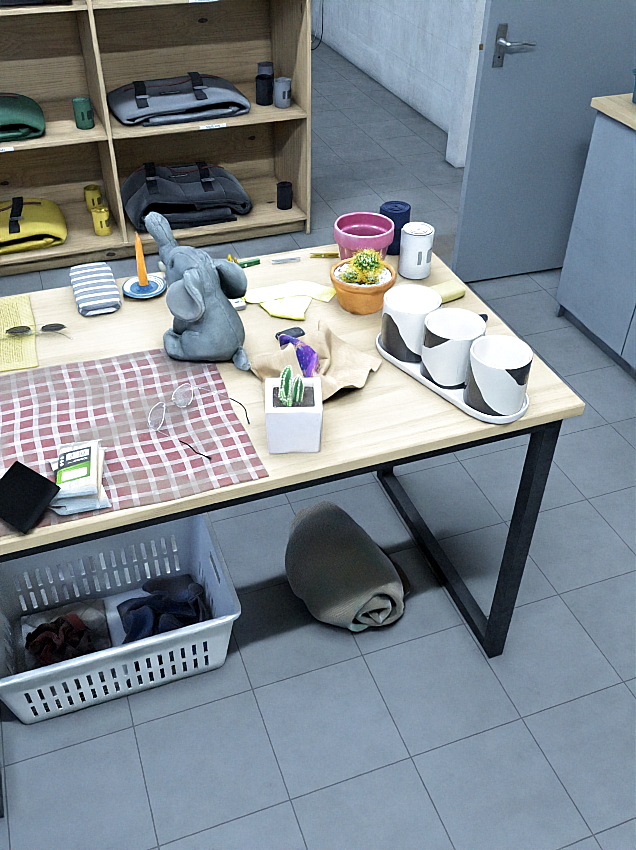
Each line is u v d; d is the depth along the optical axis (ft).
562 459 9.032
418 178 15.073
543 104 10.629
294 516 8.304
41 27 11.672
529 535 6.075
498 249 11.842
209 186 12.658
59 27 11.751
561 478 8.791
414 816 5.957
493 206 11.357
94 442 4.671
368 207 14.069
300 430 4.711
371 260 5.941
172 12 12.148
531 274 12.292
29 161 12.722
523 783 6.159
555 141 11.029
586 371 10.345
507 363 5.205
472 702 6.684
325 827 5.888
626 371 10.330
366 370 5.384
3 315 5.967
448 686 6.798
